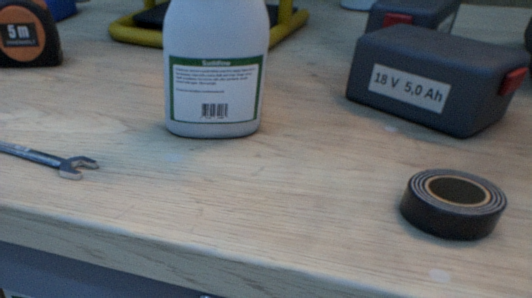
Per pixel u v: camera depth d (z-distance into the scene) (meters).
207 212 0.318
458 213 0.280
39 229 0.333
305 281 0.276
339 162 0.366
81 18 0.690
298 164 0.364
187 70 0.359
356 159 0.369
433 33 0.417
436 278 0.266
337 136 0.398
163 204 0.326
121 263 0.325
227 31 0.339
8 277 0.485
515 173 0.350
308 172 0.355
